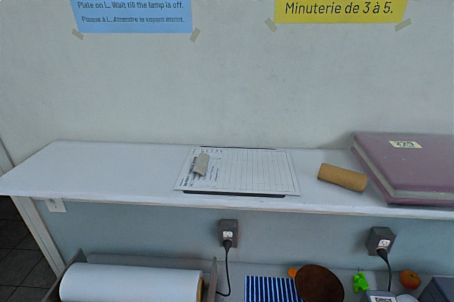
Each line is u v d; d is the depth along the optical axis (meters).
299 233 0.958
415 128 0.714
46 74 0.709
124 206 0.950
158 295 0.790
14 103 0.762
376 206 0.541
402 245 0.952
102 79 0.705
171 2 0.596
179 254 1.072
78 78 0.708
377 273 1.021
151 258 1.080
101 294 0.800
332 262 1.029
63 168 0.668
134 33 0.638
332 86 0.670
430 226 0.894
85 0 0.607
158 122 0.761
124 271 0.837
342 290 0.911
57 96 0.741
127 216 0.977
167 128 0.769
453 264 0.985
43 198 0.959
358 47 0.618
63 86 0.724
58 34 0.652
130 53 0.664
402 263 1.003
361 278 0.993
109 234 1.038
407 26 0.588
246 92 0.695
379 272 1.024
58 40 0.660
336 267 1.043
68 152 0.742
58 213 0.995
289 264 1.055
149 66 0.677
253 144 0.776
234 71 0.668
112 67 0.686
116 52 0.665
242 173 0.641
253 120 0.736
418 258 0.982
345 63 0.639
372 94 0.674
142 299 0.792
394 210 0.539
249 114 0.727
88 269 0.843
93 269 0.843
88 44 0.659
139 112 0.748
